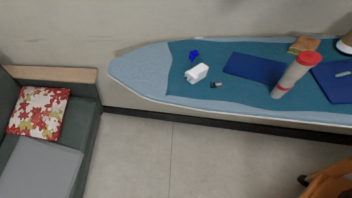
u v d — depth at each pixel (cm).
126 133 157.0
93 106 130.4
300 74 54.9
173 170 134.7
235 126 131.3
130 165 144.7
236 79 72.4
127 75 87.9
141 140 150.8
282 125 118.8
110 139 158.7
